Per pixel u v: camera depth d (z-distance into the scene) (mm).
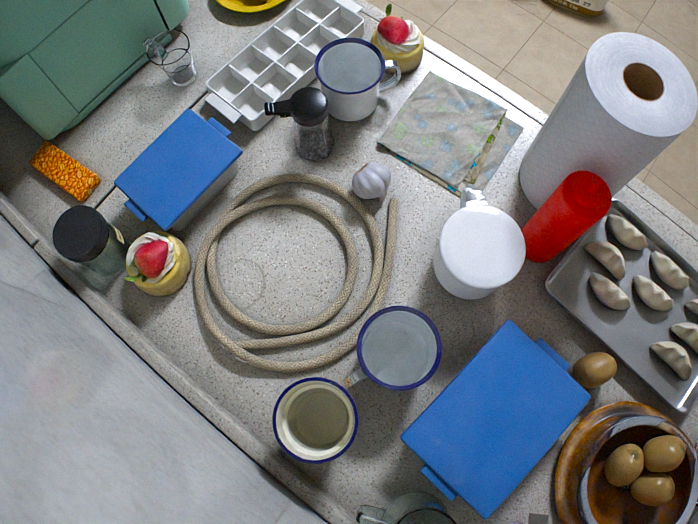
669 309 604
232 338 626
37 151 692
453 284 573
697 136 1602
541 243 585
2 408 226
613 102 443
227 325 630
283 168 686
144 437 355
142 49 710
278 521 408
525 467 518
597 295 610
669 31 1730
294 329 615
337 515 521
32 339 345
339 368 613
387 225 660
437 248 584
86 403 324
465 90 706
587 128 479
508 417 534
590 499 547
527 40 1716
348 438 494
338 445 511
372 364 611
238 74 702
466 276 539
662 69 453
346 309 632
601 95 445
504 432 529
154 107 720
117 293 645
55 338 391
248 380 611
